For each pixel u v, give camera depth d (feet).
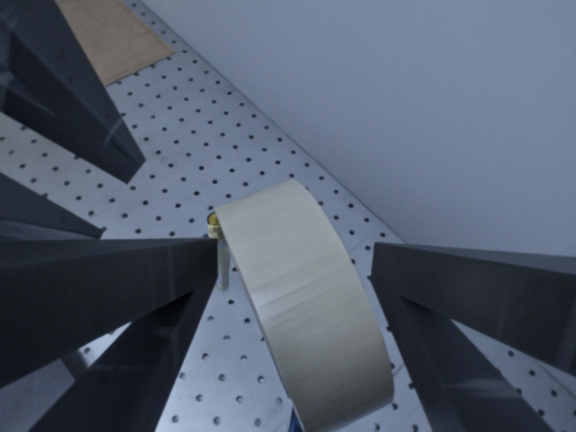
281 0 1.370
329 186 1.706
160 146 1.717
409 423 1.300
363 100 1.348
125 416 0.195
